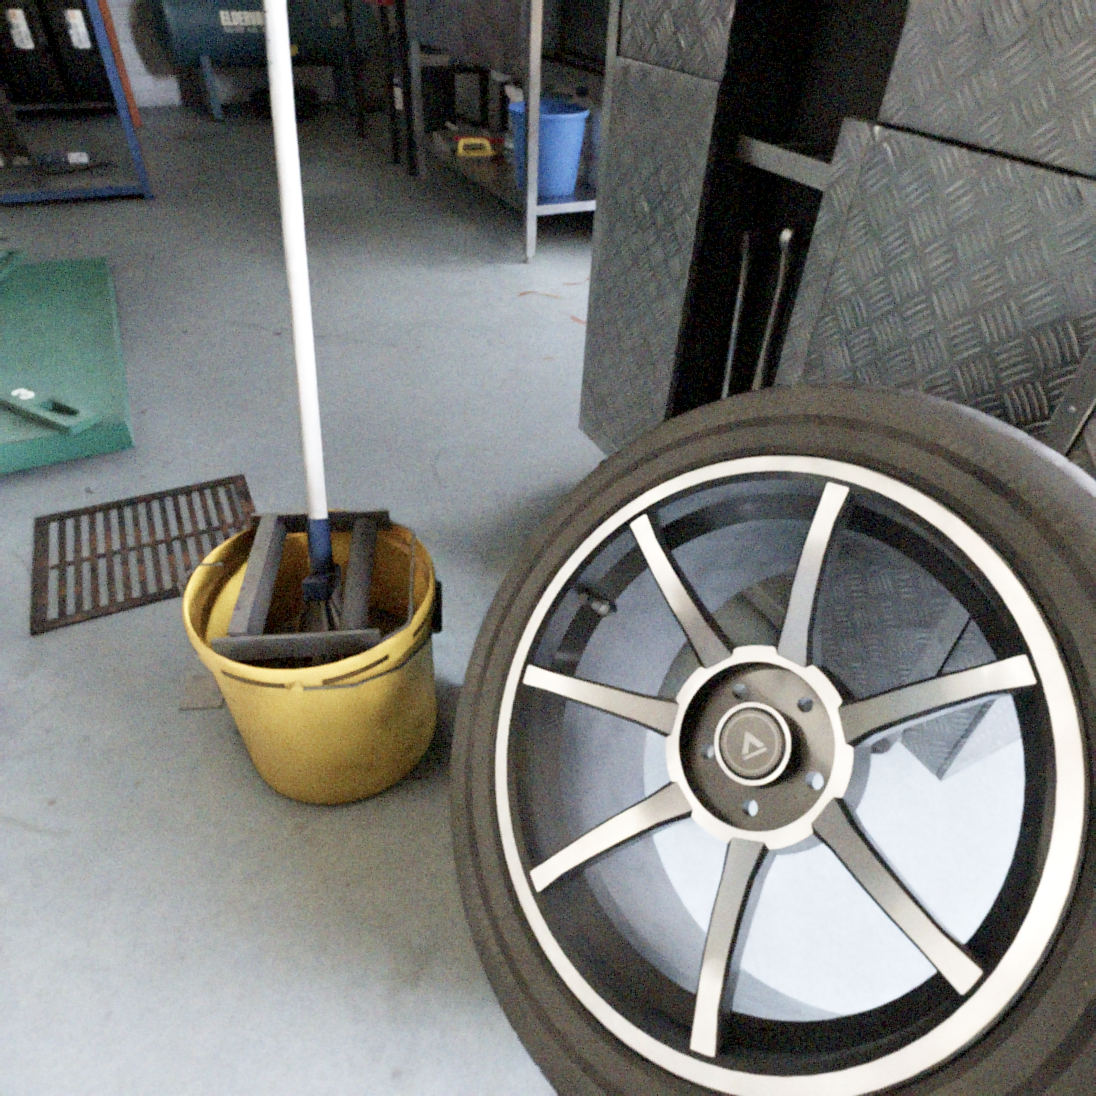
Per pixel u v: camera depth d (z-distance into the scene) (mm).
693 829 1009
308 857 956
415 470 1649
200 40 4103
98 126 4155
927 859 989
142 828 977
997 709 874
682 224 1129
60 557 1373
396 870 947
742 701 714
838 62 982
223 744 1081
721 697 729
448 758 1079
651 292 1250
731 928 589
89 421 1538
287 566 1062
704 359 1275
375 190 3385
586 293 2513
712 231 1123
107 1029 799
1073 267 657
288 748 920
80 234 2757
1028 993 440
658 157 1139
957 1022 455
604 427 1528
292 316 921
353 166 3705
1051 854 452
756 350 1272
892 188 796
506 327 2269
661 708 733
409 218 3080
